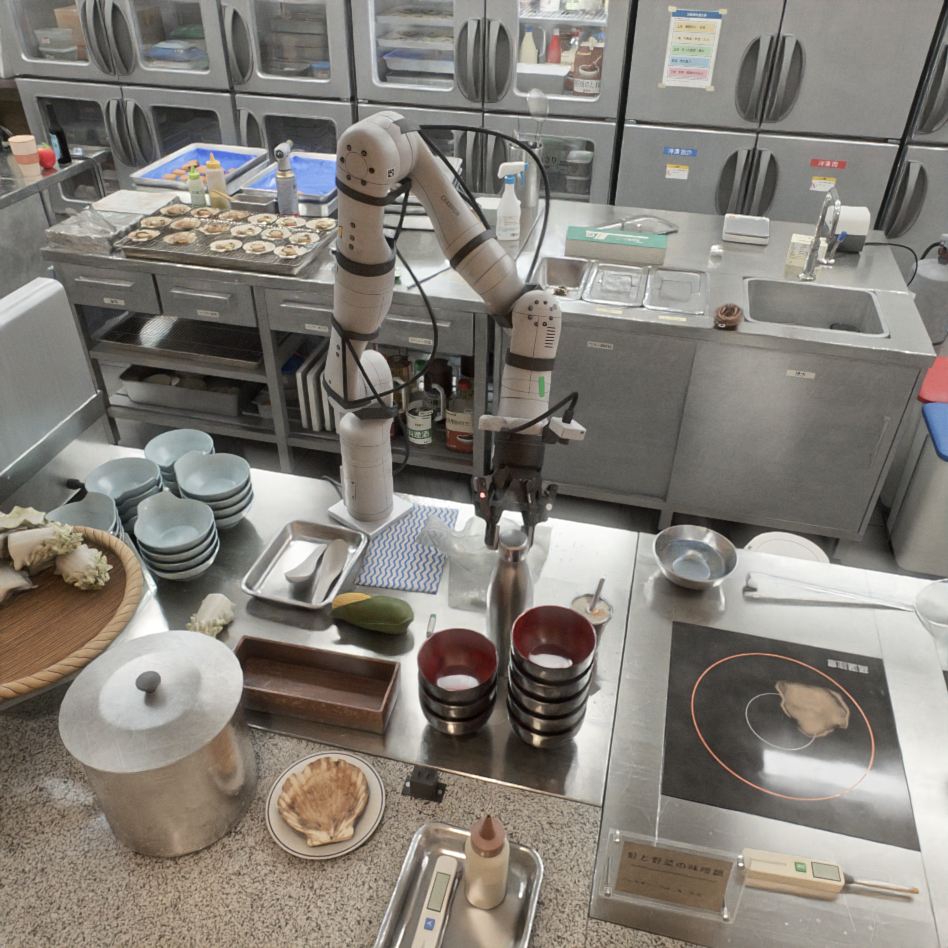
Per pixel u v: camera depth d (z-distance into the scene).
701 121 3.704
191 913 1.005
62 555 1.261
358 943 0.980
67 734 0.969
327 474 3.040
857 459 2.402
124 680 1.021
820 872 1.039
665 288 2.479
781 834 1.099
